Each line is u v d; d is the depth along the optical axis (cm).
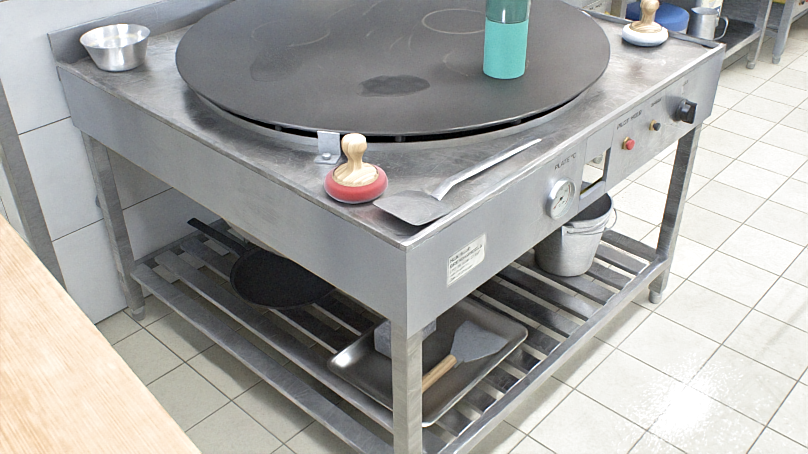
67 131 189.2
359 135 125.7
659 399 191.9
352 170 127.3
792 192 271.4
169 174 160.4
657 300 220.9
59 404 59.9
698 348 206.8
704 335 211.0
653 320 216.3
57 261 200.3
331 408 168.0
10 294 71.1
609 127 151.2
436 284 125.5
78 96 176.2
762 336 210.4
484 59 157.3
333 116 142.8
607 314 192.9
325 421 165.0
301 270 208.3
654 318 217.0
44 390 61.1
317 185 132.2
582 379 197.9
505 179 130.9
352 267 127.5
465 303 193.4
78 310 69.1
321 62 164.3
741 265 236.8
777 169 284.8
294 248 137.9
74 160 193.4
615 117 151.5
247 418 188.2
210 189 150.6
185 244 219.4
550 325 189.8
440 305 129.0
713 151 296.6
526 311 194.0
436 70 160.1
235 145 144.5
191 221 219.6
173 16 194.5
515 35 151.2
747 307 220.5
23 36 173.1
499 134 145.5
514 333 185.0
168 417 58.7
